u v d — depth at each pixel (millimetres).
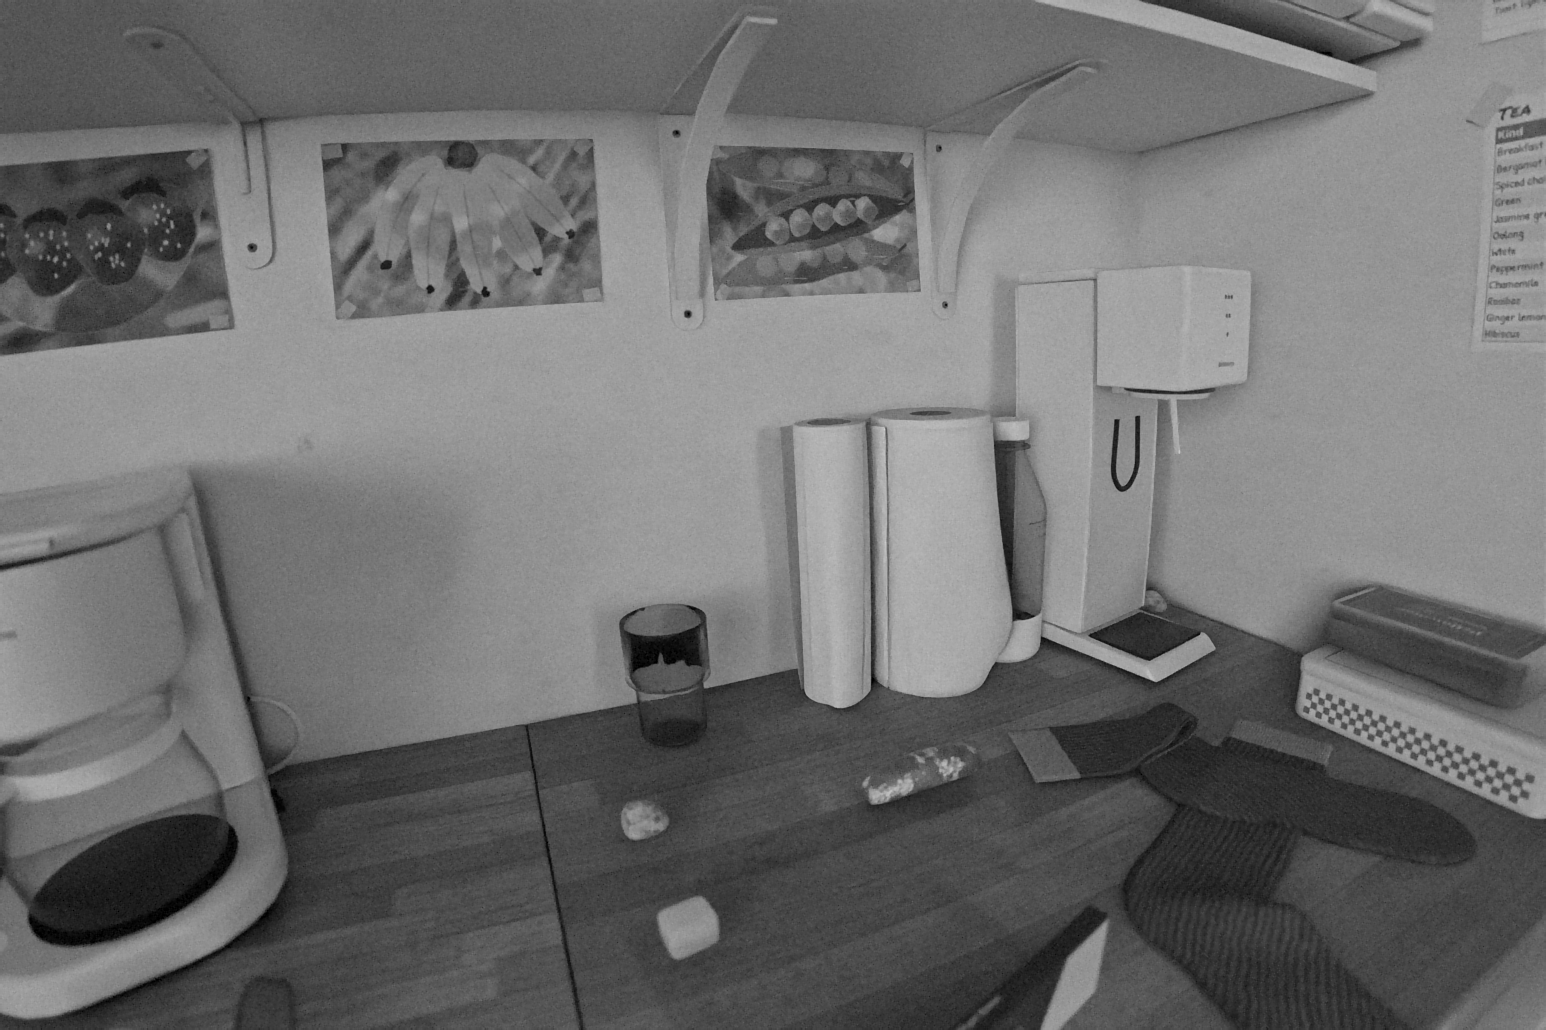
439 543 650
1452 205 538
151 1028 349
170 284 527
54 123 461
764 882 476
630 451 697
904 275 760
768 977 395
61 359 509
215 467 568
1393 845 426
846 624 687
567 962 413
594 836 533
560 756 648
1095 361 707
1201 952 370
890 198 738
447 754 652
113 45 367
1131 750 575
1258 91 588
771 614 784
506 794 588
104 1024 348
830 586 682
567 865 501
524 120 604
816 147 702
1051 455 771
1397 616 556
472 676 683
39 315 495
